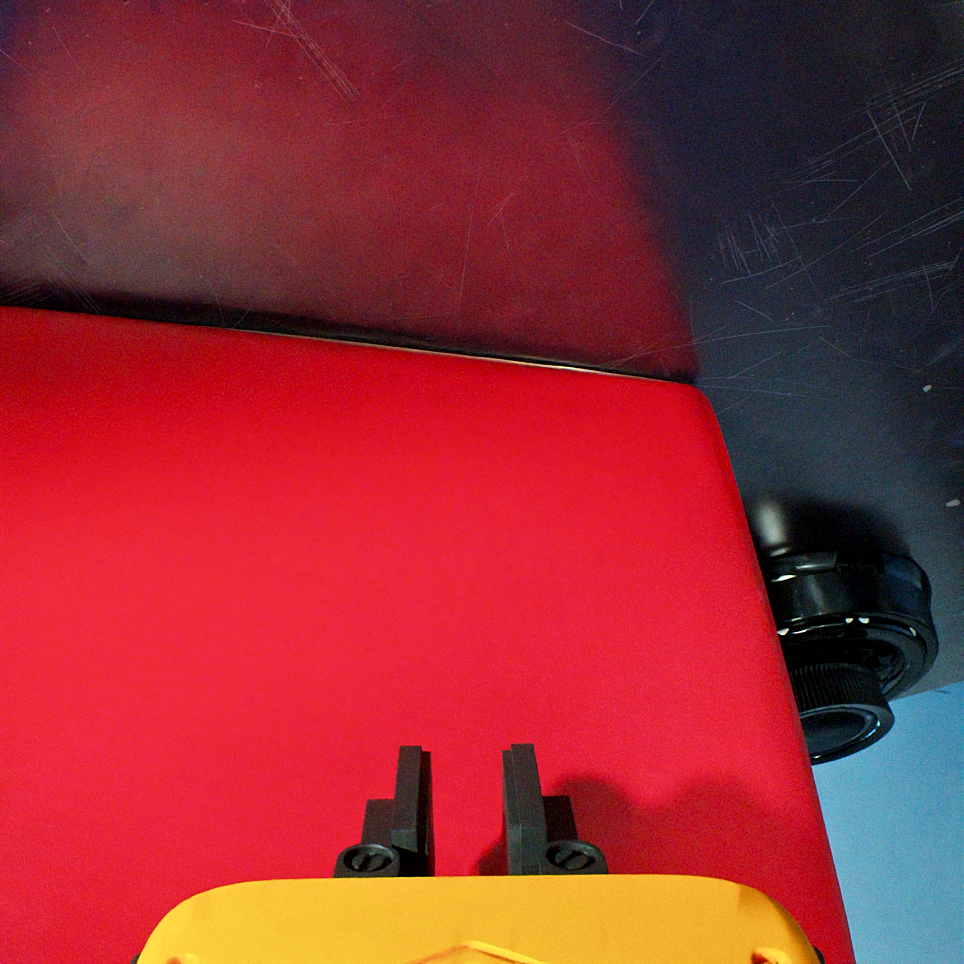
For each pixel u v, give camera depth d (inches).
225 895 6.55
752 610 13.21
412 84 11.32
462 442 13.70
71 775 10.27
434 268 13.52
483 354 14.84
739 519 14.08
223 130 11.70
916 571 19.80
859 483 17.64
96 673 10.90
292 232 12.95
